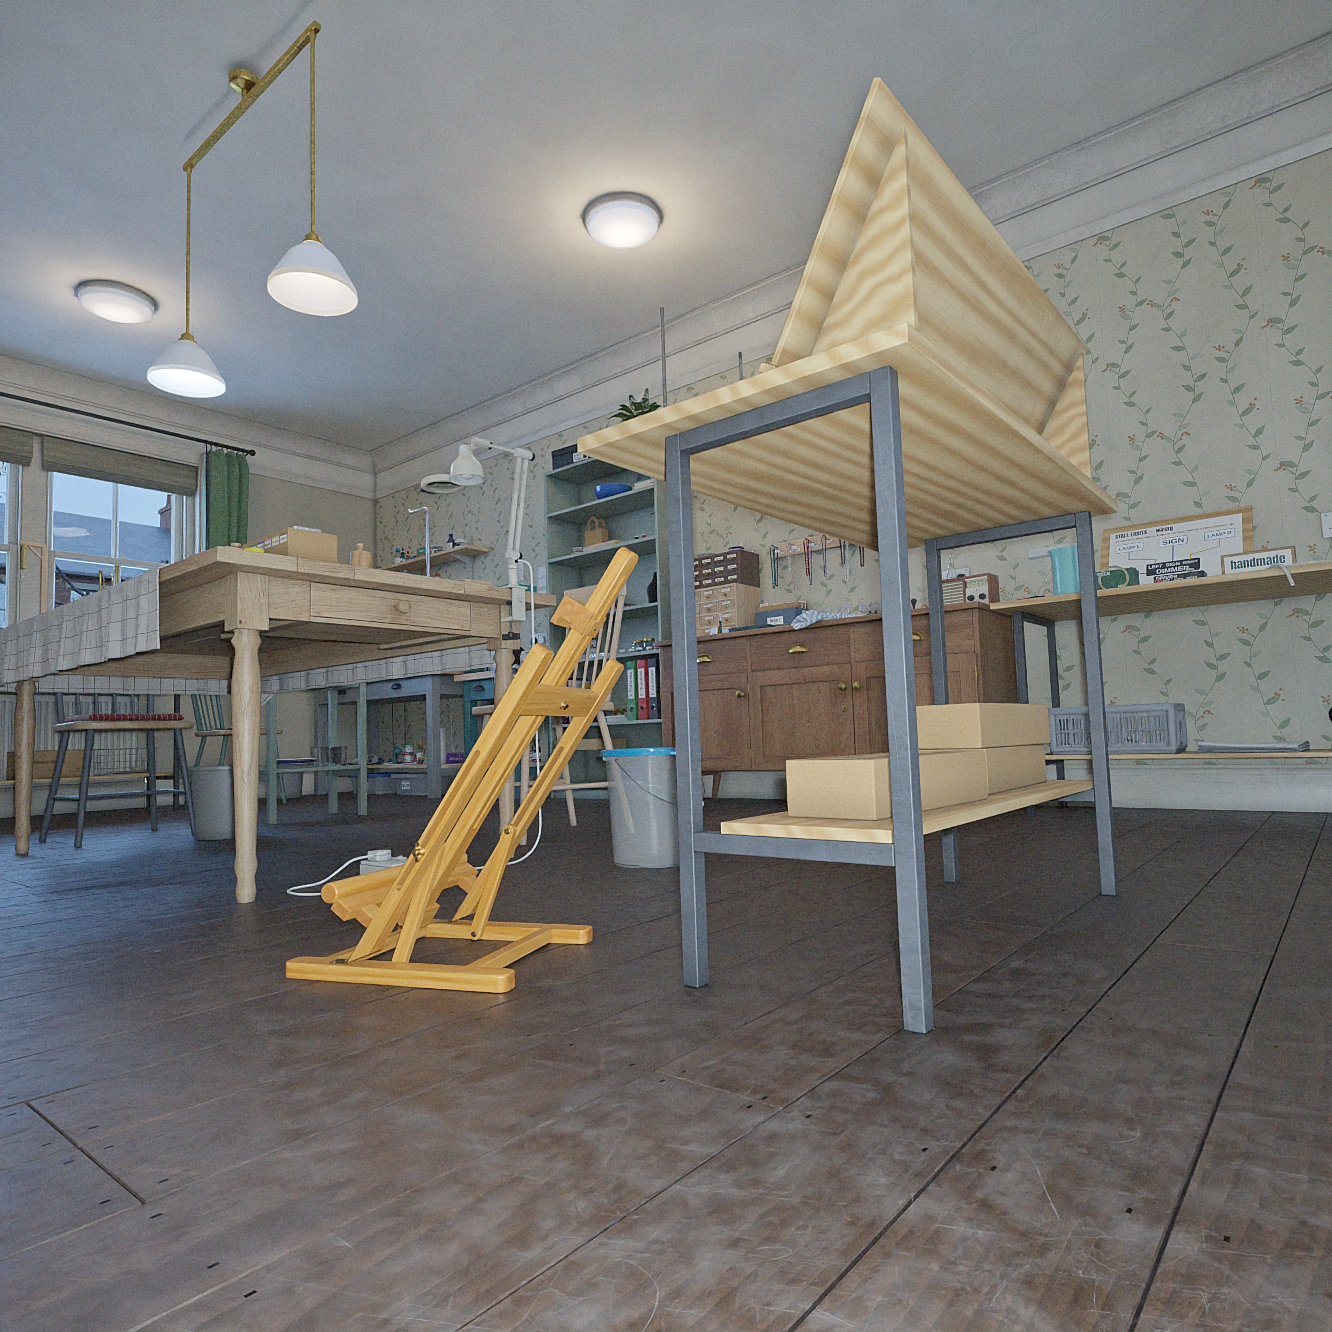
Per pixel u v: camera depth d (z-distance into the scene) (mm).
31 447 4975
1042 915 1453
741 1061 849
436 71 2873
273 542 1939
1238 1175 606
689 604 1144
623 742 4824
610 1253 539
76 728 3114
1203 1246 526
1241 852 2065
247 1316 491
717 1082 799
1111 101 3115
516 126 3142
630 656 4534
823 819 1077
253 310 4392
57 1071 882
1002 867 1959
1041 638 3466
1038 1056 836
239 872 1829
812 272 1022
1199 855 2036
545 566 5395
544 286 4254
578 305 4451
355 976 1176
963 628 3257
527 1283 516
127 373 5069
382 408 5721
